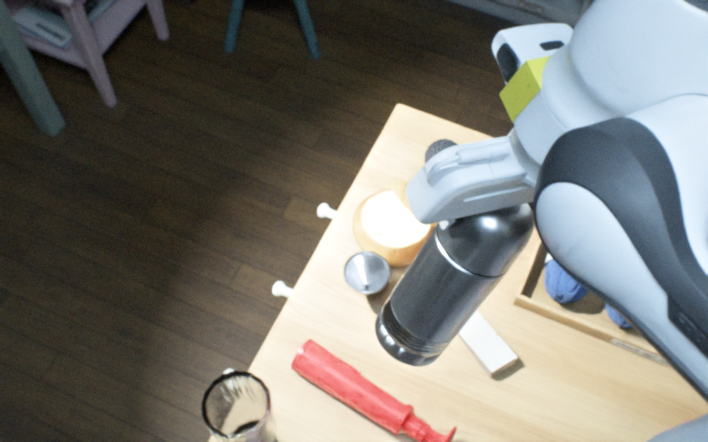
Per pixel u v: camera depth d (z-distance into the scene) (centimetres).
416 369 114.9
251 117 235.2
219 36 251.3
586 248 44.1
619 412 112.1
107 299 204.8
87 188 221.8
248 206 219.6
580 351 116.7
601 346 117.1
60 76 242.0
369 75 244.1
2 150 227.8
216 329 201.1
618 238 42.5
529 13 250.7
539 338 117.6
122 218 217.1
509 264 73.0
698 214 42.6
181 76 242.8
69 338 199.2
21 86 212.0
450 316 76.8
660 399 113.2
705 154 43.7
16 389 192.4
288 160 227.6
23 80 208.6
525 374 114.8
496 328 118.3
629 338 114.8
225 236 214.7
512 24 255.8
